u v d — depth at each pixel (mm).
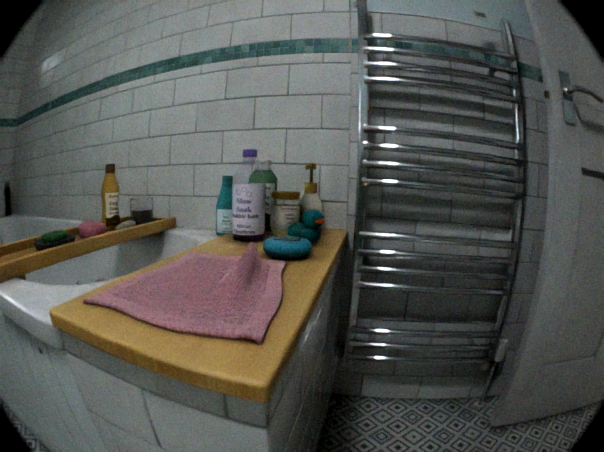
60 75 1084
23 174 1249
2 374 457
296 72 868
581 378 623
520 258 808
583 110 524
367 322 947
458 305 876
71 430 367
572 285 621
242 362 244
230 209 890
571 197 580
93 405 307
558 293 624
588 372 613
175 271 458
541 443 564
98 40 1004
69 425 363
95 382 291
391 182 794
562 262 611
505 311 784
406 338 928
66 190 1154
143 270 461
